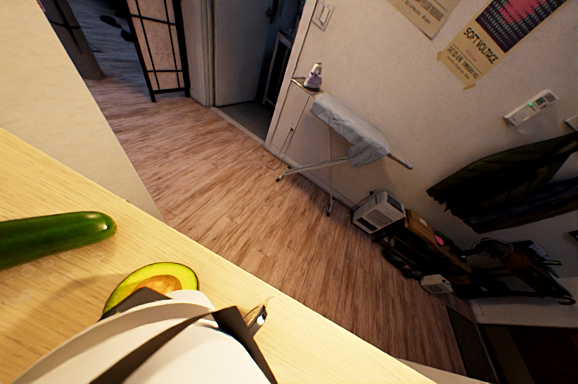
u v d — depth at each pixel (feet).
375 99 3.966
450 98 3.476
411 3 2.848
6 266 0.423
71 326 0.455
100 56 4.936
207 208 3.863
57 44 0.767
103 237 0.539
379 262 5.716
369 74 3.694
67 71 0.837
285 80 4.367
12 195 0.540
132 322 0.173
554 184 3.632
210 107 6.081
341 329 0.809
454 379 2.148
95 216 0.519
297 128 5.227
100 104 4.056
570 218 4.150
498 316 6.053
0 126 0.760
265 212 4.597
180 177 3.978
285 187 5.582
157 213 2.093
